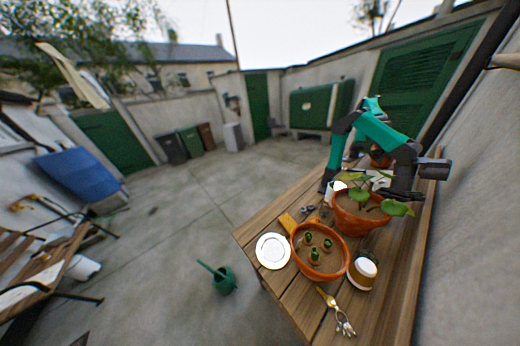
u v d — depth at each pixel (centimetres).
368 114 49.0
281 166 277.1
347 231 49.5
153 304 109.8
